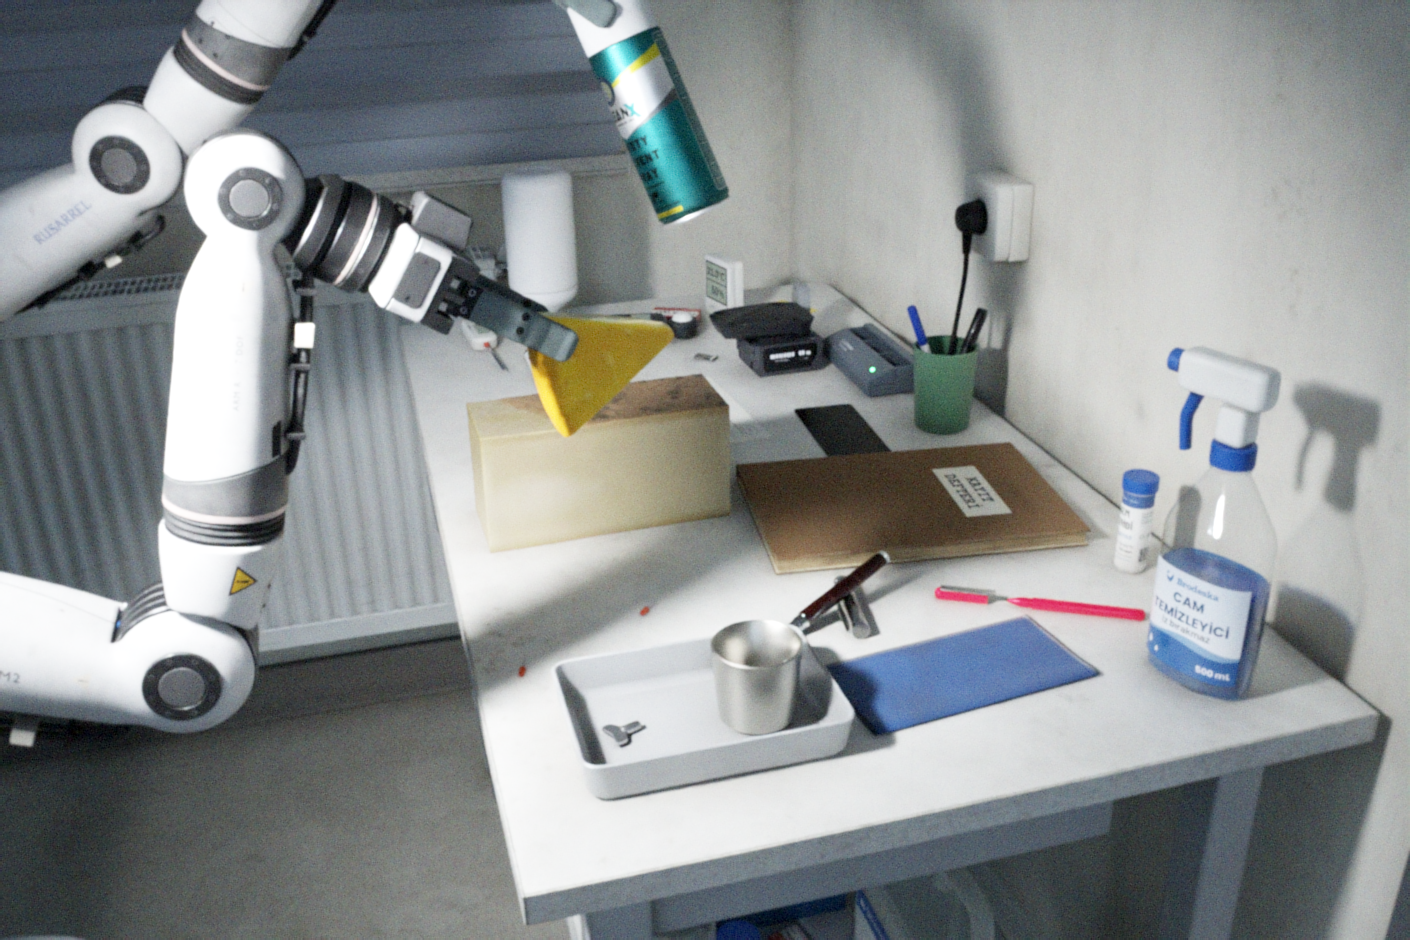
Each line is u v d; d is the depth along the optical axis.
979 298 1.563
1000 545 1.218
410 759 2.178
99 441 1.915
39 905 1.872
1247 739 0.953
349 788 2.111
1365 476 0.980
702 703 1.007
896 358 1.621
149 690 0.817
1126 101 1.216
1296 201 1.013
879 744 0.960
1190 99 1.123
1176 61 1.135
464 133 1.966
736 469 1.372
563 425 0.877
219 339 0.769
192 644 0.819
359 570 2.103
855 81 1.842
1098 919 1.474
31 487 1.913
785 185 2.172
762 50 2.071
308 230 0.766
